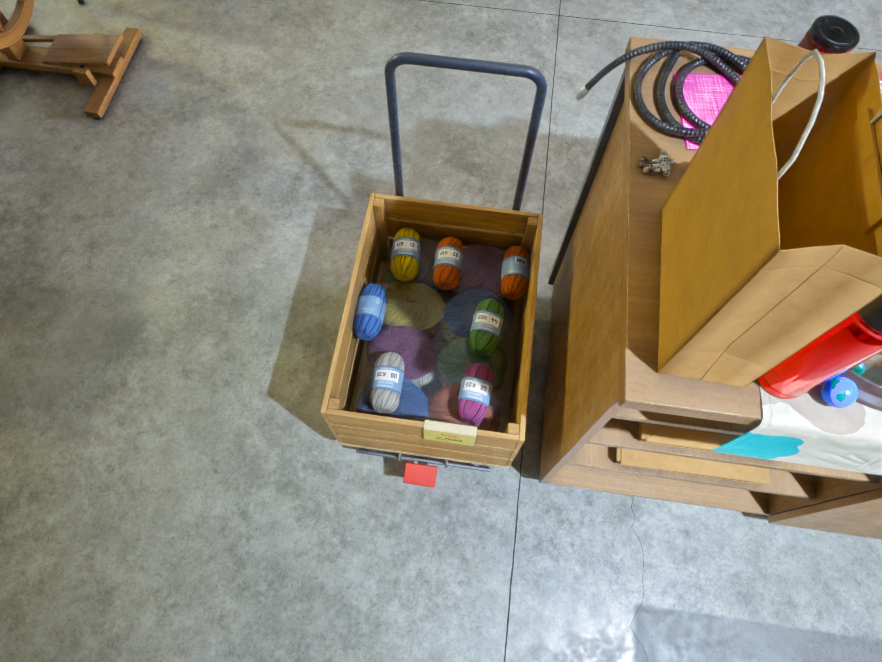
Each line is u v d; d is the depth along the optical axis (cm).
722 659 143.9
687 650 144.5
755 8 237.3
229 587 148.8
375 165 202.9
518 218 147.3
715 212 66.6
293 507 156.8
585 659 143.4
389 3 235.4
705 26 232.7
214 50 223.7
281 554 152.1
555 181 201.2
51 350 173.8
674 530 155.8
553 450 136.9
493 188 199.6
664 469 129.0
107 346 174.6
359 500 157.8
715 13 235.7
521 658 143.3
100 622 145.2
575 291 135.8
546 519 156.5
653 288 82.7
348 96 215.3
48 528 153.8
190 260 186.7
